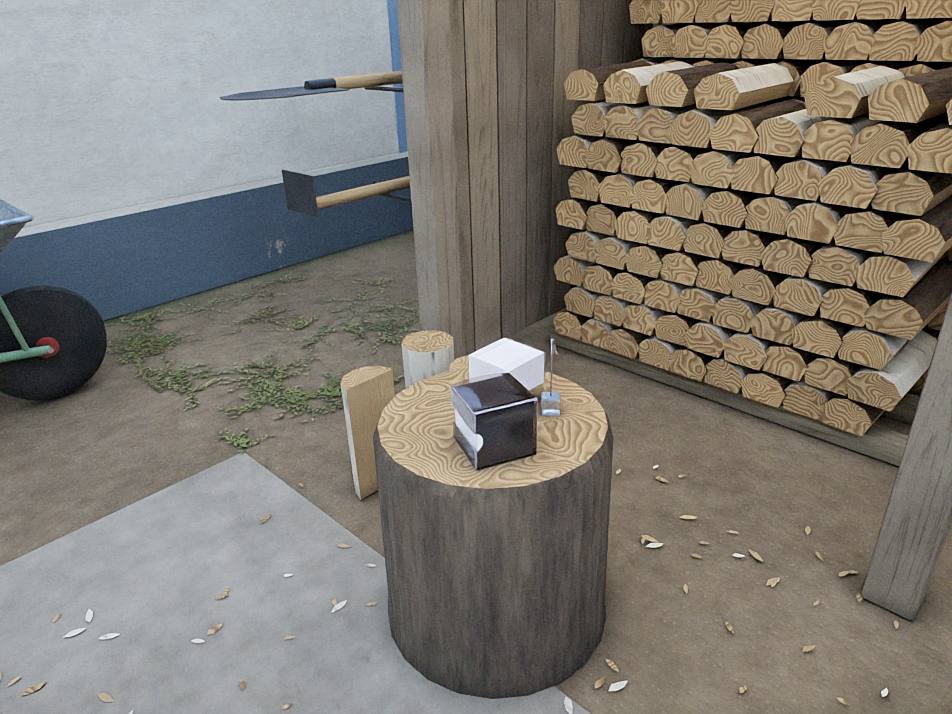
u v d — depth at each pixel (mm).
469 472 1005
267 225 3050
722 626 1264
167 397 2107
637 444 1800
